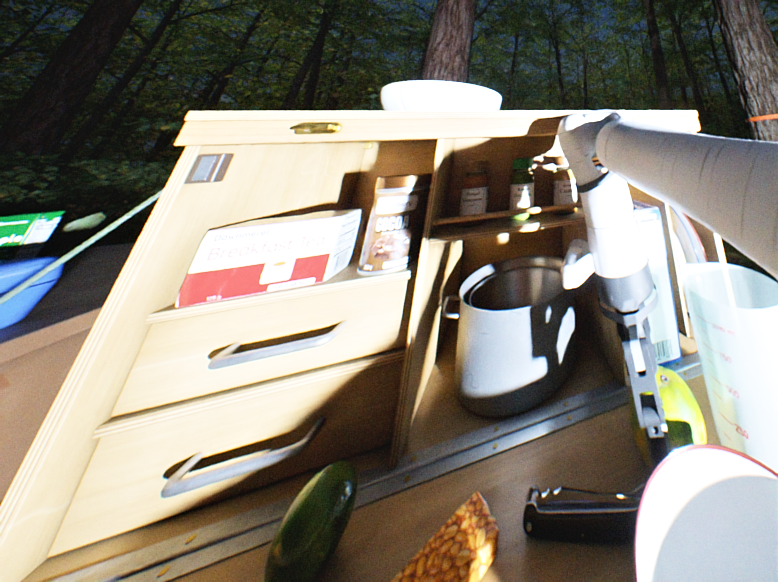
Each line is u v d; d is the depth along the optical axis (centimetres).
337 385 28.4
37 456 20.5
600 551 19.6
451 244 47.8
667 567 17.3
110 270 47.4
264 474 25.0
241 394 26.0
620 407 30.7
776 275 11.1
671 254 46.4
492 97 54.5
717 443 26.3
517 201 40.7
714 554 18.2
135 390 24.7
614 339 35.6
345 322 30.1
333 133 32.3
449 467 25.5
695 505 19.7
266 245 30.8
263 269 30.0
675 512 19.2
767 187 12.2
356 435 27.5
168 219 27.5
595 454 26.0
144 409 24.7
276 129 31.5
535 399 31.5
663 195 18.9
